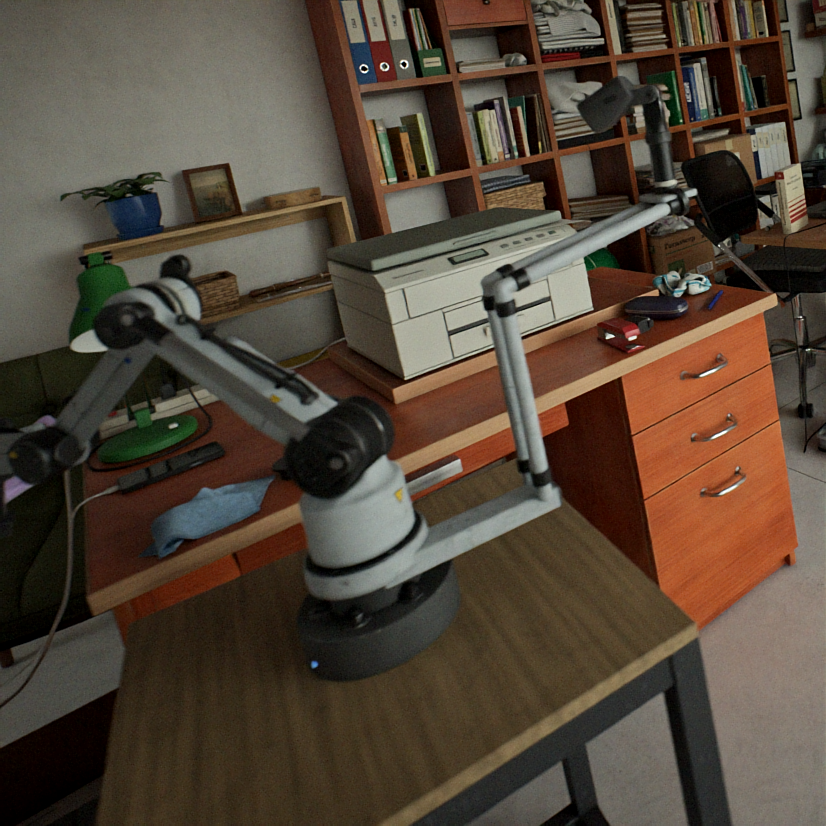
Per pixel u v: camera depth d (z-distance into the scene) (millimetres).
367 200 2962
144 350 759
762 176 4262
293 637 797
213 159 2809
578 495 1795
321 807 587
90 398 837
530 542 902
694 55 4295
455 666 716
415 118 3004
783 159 4374
